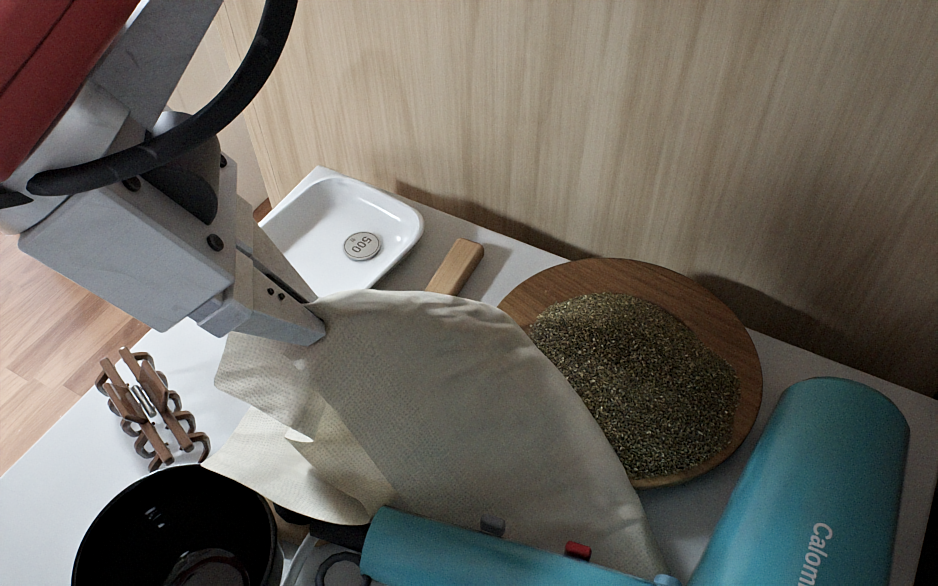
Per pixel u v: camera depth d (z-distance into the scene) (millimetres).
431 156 588
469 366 366
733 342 450
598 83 462
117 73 220
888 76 371
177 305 254
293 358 318
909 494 405
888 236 431
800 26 377
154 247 236
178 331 502
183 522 390
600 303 466
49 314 1644
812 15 370
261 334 290
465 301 386
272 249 309
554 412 388
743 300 522
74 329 1614
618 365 433
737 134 436
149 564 383
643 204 509
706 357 439
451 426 362
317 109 621
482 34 482
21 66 156
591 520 380
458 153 569
